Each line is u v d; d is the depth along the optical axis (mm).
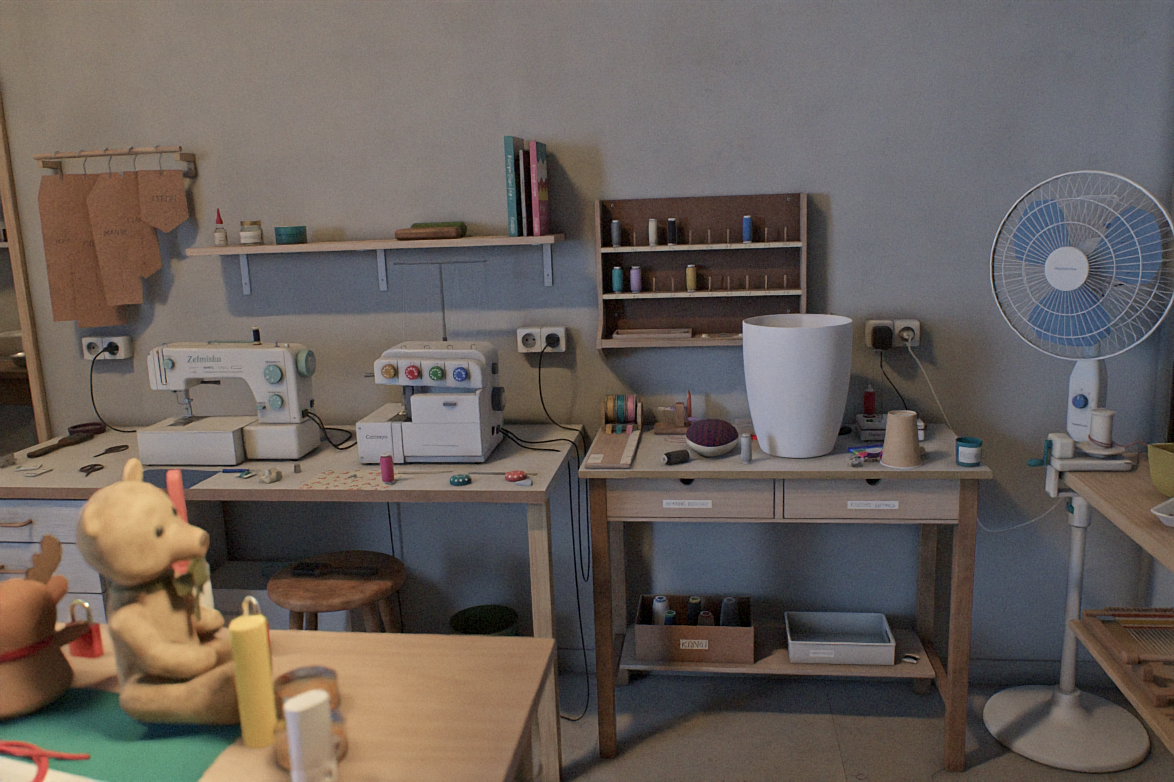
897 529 2521
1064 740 2226
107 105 2578
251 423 2335
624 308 2492
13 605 914
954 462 2083
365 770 833
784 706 2496
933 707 2460
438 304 2565
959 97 2285
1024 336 2185
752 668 2358
